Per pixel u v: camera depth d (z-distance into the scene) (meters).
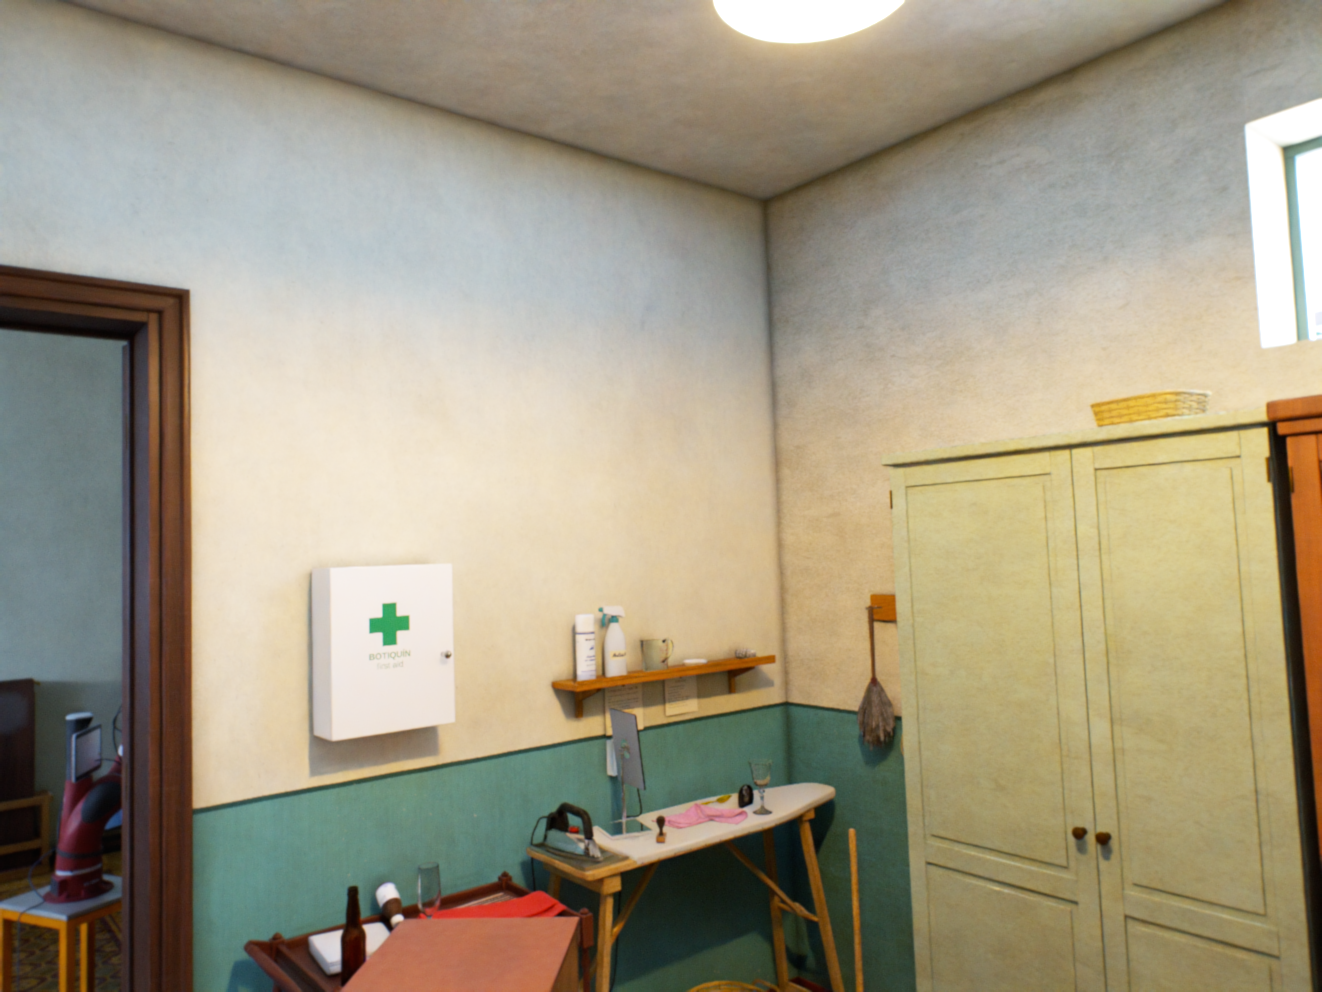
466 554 3.014
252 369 2.649
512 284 3.191
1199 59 2.671
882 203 3.509
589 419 3.347
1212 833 2.149
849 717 3.599
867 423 3.550
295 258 2.745
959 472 2.658
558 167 3.343
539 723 3.134
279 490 2.670
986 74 2.971
